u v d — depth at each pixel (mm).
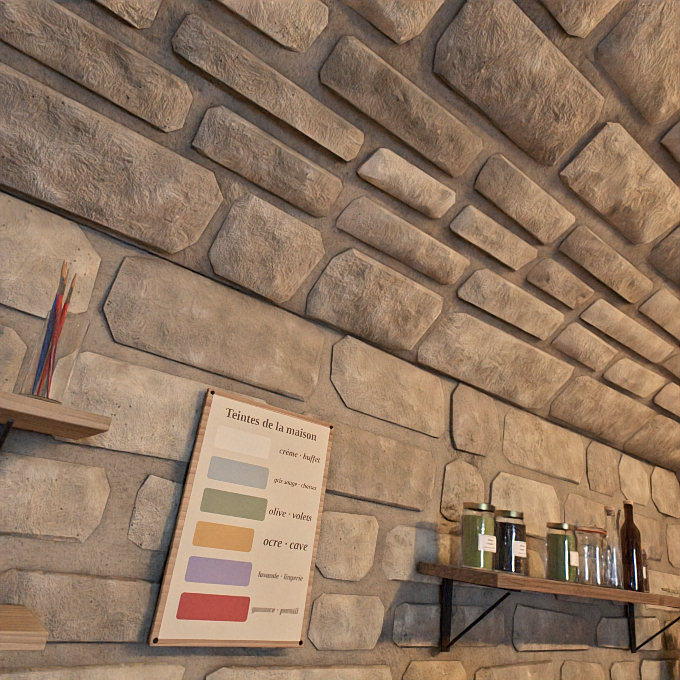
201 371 1110
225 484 1049
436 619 1340
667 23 1006
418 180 1138
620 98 1115
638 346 1721
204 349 1107
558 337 1598
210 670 993
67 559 890
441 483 1476
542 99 1067
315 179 1075
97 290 1015
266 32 891
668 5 983
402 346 1428
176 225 1055
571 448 1897
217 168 1025
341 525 1220
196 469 1020
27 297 922
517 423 1736
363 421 1351
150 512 977
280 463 1135
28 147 905
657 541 2139
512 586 1171
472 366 1564
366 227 1179
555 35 999
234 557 1028
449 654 1360
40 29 814
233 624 999
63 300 959
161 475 1014
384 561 1294
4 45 822
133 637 915
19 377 904
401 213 1197
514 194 1214
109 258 1043
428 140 1080
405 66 985
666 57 1054
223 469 1053
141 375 1018
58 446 918
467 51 976
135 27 854
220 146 987
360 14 909
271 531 1088
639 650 1915
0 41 818
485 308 1429
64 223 988
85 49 846
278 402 1209
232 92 951
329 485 1228
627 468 2124
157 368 1054
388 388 1405
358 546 1237
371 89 988
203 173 1010
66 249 980
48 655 846
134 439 982
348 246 1211
